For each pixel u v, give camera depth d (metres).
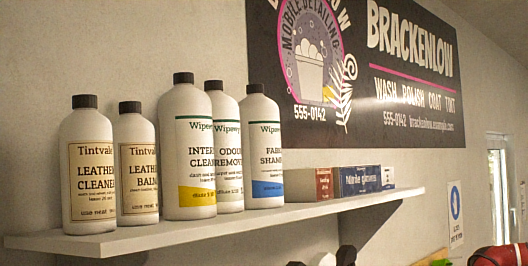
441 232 2.307
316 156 1.474
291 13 1.423
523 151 4.193
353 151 1.659
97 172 0.712
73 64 0.864
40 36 0.816
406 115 2.048
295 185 1.168
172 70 1.051
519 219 3.869
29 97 0.794
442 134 2.405
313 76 1.490
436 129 2.338
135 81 0.971
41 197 0.798
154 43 1.017
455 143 2.567
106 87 0.917
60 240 0.660
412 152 2.077
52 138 0.822
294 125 1.391
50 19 0.833
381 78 1.878
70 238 0.669
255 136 1.028
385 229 1.815
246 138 1.033
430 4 2.435
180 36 1.076
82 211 0.701
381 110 1.855
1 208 0.742
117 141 0.803
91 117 0.719
